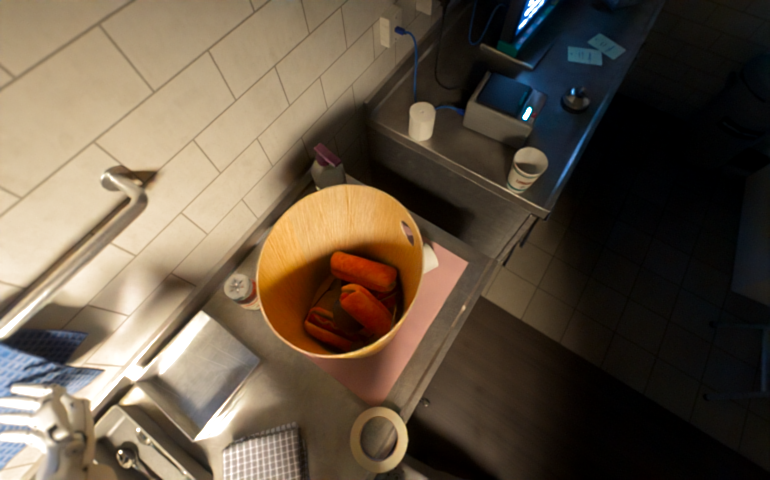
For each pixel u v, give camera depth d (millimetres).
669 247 1859
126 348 727
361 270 725
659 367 1618
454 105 1096
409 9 985
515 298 1753
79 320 596
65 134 439
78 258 463
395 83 1115
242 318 833
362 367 783
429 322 823
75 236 516
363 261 733
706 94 2023
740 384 1587
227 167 704
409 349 798
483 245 1309
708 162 1973
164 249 675
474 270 877
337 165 749
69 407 445
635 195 1988
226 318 833
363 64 931
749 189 1959
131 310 684
